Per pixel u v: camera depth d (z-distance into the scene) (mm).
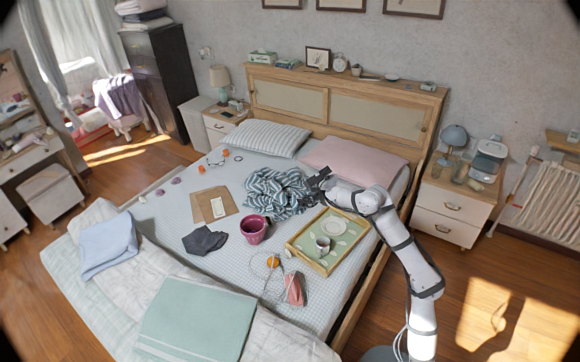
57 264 1390
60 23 3283
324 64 2134
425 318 862
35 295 1859
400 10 1699
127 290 1187
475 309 1665
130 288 1195
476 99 1740
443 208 1869
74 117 2858
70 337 1626
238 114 2686
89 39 3604
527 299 1665
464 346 1499
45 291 1891
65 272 1342
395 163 1881
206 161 2180
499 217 1973
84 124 3744
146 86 3132
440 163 1933
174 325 1065
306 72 2132
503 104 1659
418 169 1948
